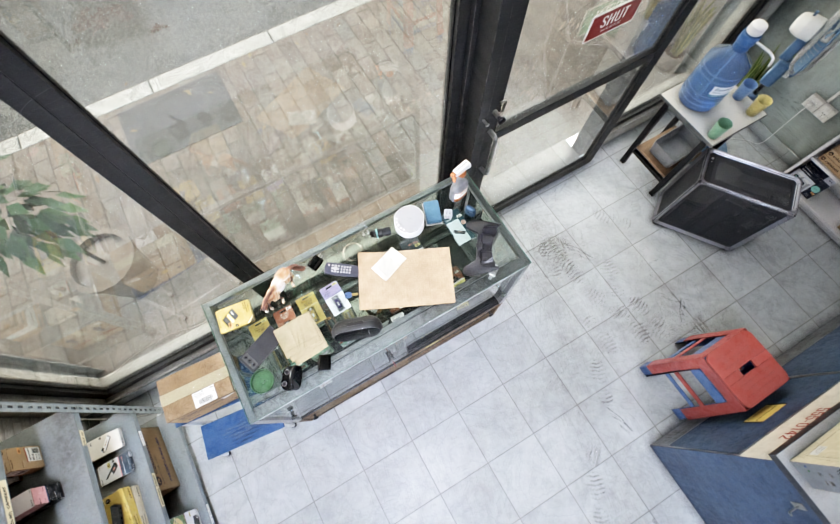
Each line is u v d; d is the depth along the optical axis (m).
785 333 2.463
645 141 2.945
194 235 1.513
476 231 1.652
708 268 2.612
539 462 2.254
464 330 2.429
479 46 1.381
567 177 2.858
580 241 2.693
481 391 2.387
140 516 1.753
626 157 2.826
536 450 2.275
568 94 1.887
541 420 2.327
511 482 2.224
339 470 2.261
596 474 2.228
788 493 1.485
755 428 1.771
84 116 0.956
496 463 2.257
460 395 2.382
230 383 1.820
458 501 2.198
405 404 2.371
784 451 1.439
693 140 2.645
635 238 2.692
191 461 2.194
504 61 1.429
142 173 1.169
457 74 1.515
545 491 2.206
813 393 1.766
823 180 2.539
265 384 1.501
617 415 2.327
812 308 2.511
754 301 2.533
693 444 1.970
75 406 1.634
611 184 2.832
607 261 2.642
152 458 2.055
